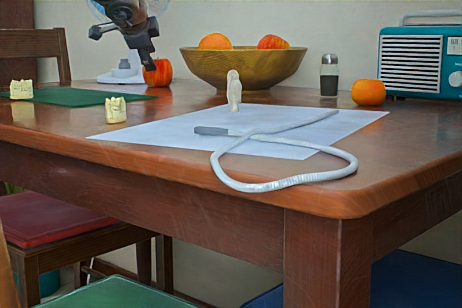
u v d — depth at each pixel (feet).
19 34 5.380
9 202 4.944
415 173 1.907
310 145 2.222
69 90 4.393
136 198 2.471
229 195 2.110
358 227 1.813
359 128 2.701
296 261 1.858
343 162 2.007
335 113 3.138
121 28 4.096
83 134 2.568
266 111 3.282
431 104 3.584
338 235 1.740
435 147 2.262
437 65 3.557
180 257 6.139
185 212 2.280
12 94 3.816
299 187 1.720
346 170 1.802
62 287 6.930
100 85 4.907
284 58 4.002
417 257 3.723
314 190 1.686
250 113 3.204
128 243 4.766
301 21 4.723
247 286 5.558
